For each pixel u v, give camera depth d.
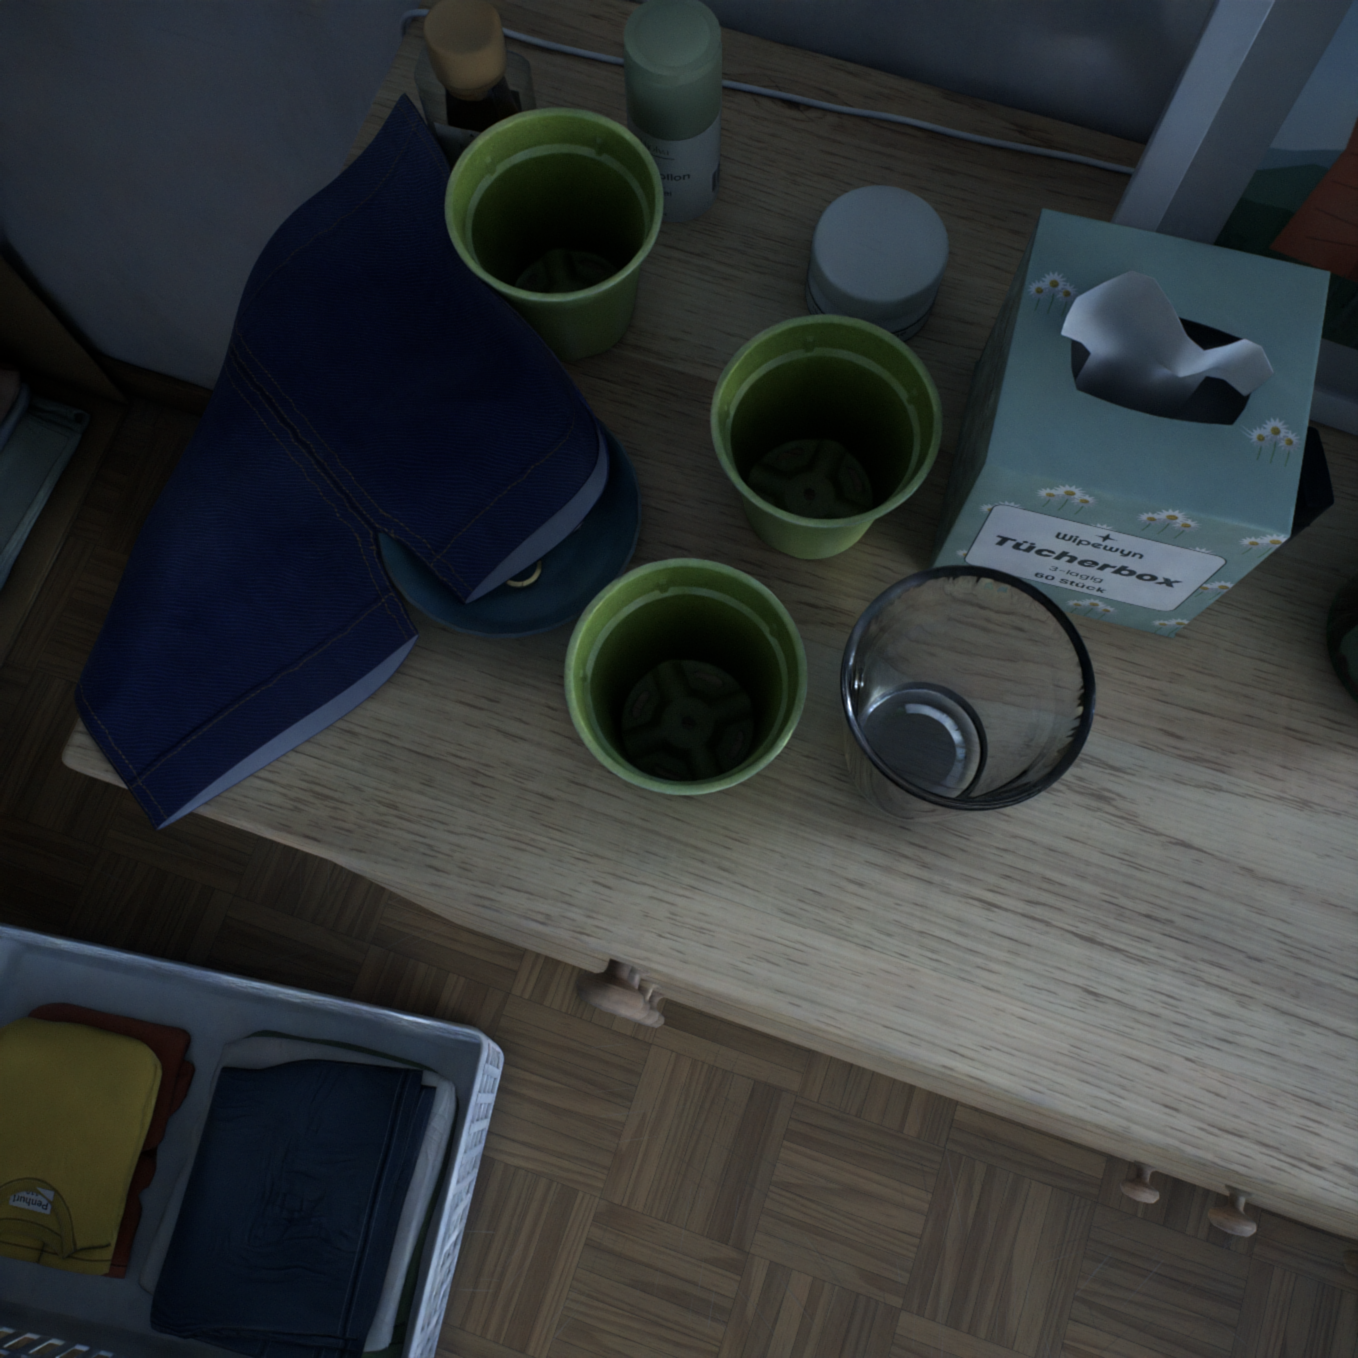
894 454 0.585
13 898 1.450
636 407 0.637
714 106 0.598
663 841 0.580
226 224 1.133
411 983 1.423
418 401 0.613
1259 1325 1.327
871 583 0.612
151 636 0.602
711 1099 1.389
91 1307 1.334
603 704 0.555
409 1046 1.400
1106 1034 0.557
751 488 0.622
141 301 1.356
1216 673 0.599
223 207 1.106
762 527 0.591
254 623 0.604
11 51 0.987
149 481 1.582
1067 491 0.497
